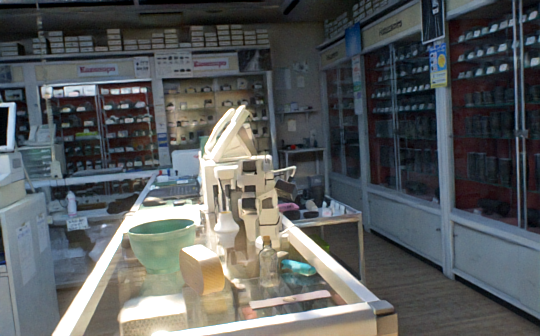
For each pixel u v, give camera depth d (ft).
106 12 15.589
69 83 16.764
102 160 17.209
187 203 6.506
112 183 18.643
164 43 17.622
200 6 15.924
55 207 13.287
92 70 16.886
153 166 13.720
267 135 18.535
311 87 20.038
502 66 8.872
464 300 9.700
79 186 18.428
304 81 19.958
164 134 17.524
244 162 3.200
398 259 12.703
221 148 5.779
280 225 4.216
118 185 17.785
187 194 7.163
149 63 17.254
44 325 8.493
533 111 8.294
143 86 18.594
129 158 18.711
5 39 17.596
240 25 17.731
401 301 9.895
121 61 17.059
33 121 16.622
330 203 7.884
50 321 8.852
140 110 18.645
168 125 18.903
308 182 19.611
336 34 17.125
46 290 8.789
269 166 3.586
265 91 19.362
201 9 16.176
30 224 8.257
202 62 17.616
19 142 17.343
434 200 11.814
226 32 17.641
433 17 10.484
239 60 17.842
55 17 15.906
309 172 20.326
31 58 16.448
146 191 8.235
